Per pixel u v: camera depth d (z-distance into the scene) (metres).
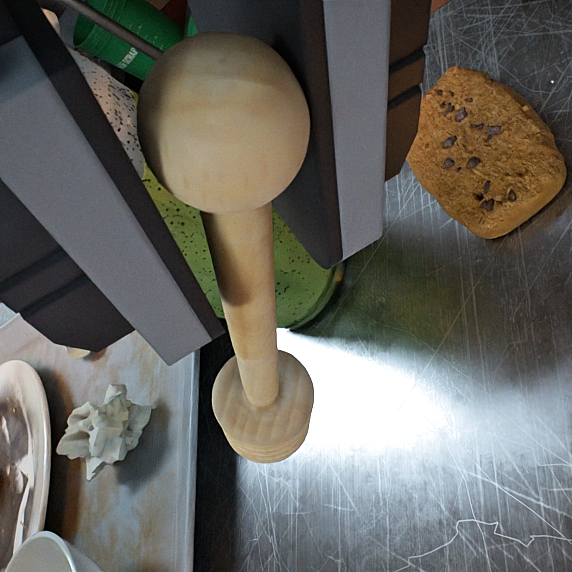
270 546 0.253
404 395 0.224
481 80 0.222
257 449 0.116
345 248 0.059
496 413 0.195
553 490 0.175
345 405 0.244
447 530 0.196
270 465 0.267
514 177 0.199
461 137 0.219
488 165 0.207
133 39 1.932
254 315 0.067
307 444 0.253
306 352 0.269
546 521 0.174
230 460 0.288
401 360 0.229
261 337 0.074
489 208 0.203
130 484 0.344
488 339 0.204
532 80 0.220
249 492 0.272
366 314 0.249
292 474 0.255
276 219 0.233
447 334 0.217
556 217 0.198
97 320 0.052
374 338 0.242
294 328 0.276
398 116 0.054
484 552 0.185
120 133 0.184
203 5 0.050
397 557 0.207
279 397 0.113
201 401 0.319
